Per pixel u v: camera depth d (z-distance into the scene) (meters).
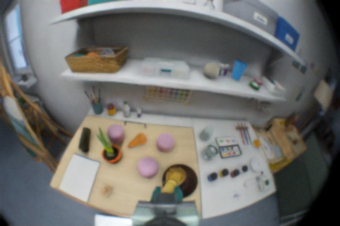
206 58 0.565
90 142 0.607
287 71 0.471
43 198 0.542
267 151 0.573
